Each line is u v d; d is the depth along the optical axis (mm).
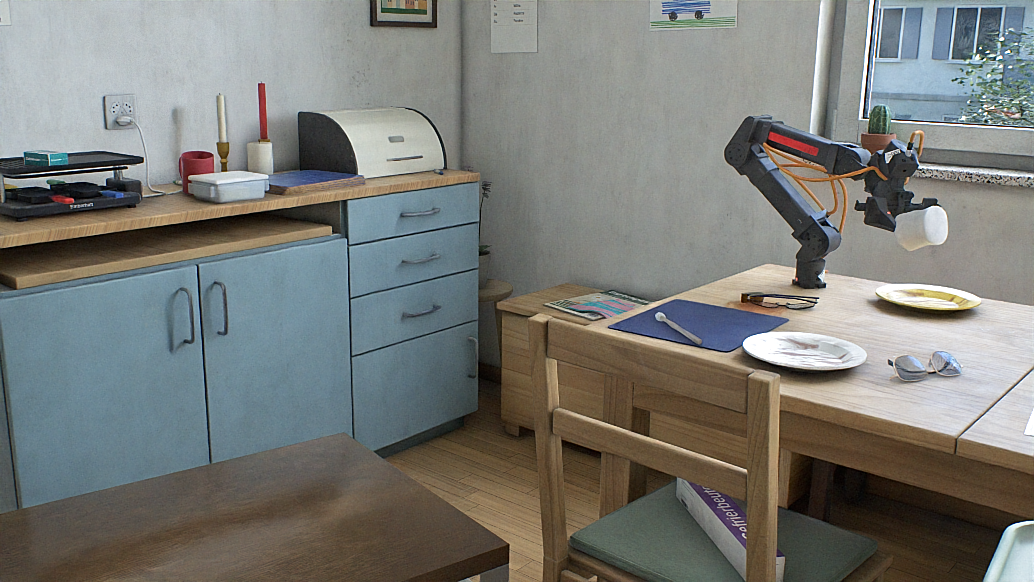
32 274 2126
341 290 2768
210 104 2885
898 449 1488
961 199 2612
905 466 1486
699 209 3118
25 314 2106
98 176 2664
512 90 3514
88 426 2258
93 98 2618
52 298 2145
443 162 3172
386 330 2927
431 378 3112
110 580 1546
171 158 2819
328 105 3212
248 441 2610
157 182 2798
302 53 3101
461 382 3226
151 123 2754
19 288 2104
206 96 2870
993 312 2003
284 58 3053
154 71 2736
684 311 1970
